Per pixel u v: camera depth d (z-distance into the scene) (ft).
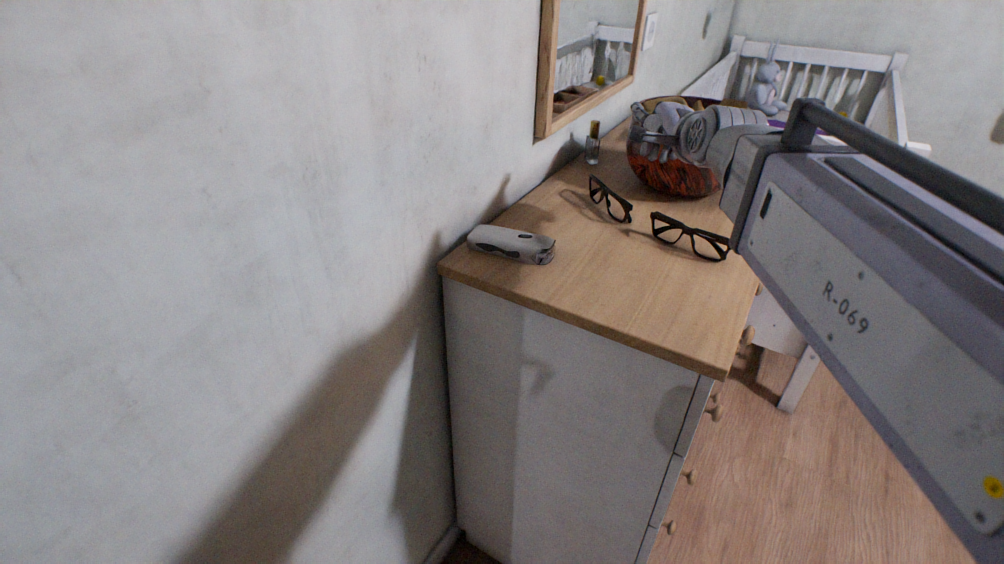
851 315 0.987
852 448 5.022
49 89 1.105
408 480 3.190
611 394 2.440
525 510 3.408
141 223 1.354
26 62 1.060
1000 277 0.817
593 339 2.326
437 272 2.706
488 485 3.507
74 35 1.112
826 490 4.645
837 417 5.337
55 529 1.414
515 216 3.000
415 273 2.532
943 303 0.791
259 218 1.660
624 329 2.176
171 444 1.645
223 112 1.448
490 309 2.599
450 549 4.162
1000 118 6.460
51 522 1.399
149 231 1.378
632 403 2.395
